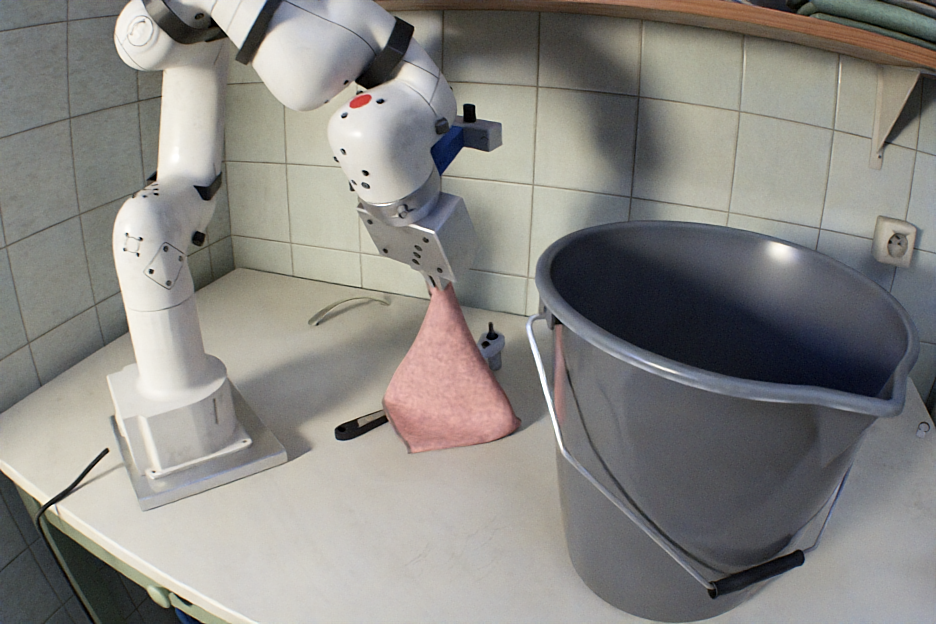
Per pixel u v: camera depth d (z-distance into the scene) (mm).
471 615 465
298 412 740
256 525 551
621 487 384
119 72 825
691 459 338
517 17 859
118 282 915
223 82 607
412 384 730
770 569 368
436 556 531
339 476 633
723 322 571
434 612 468
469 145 616
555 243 489
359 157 505
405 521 574
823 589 450
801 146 779
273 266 1185
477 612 469
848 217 785
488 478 639
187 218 573
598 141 889
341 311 1013
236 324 956
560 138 908
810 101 749
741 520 348
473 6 776
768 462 321
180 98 594
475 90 925
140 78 873
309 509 581
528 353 896
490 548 542
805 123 764
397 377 743
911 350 320
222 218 1162
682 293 575
